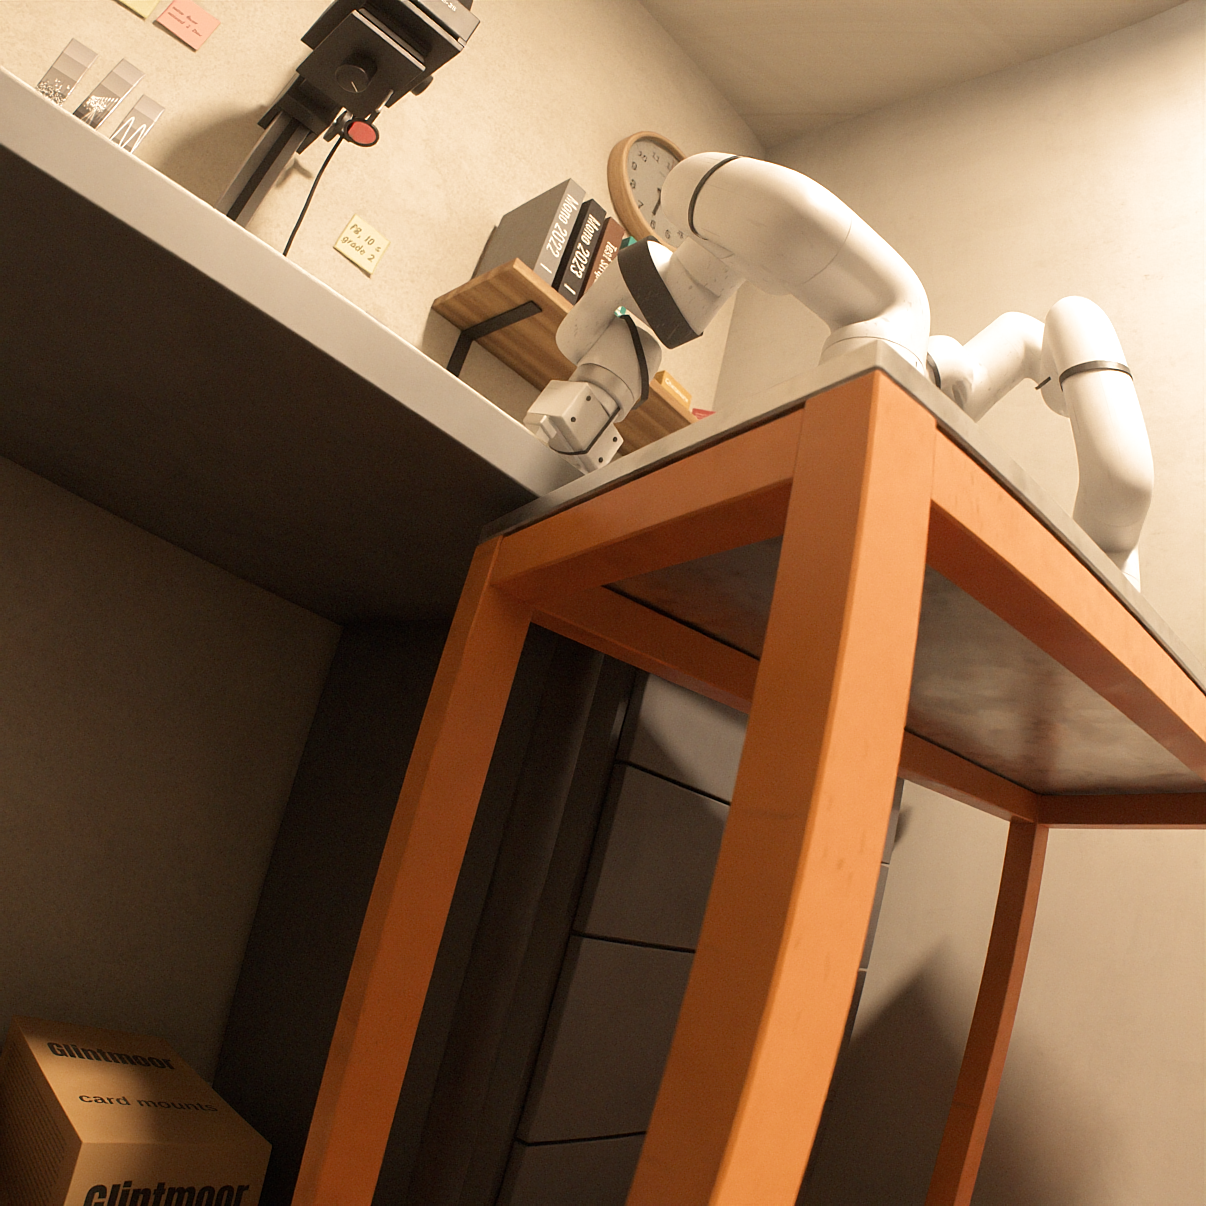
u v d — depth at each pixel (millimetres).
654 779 705
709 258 824
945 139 1624
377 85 828
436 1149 513
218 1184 564
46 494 836
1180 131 1200
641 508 407
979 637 505
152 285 413
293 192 1078
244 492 706
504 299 1193
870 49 1664
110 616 892
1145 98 1278
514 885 579
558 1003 621
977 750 770
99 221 360
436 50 814
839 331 564
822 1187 955
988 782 826
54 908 807
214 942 952
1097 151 1319
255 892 1002
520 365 1354
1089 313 750
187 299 421
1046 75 1480
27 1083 578
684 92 1813
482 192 1339
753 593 537
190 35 936
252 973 916
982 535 319
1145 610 417
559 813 607
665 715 719
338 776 952
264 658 1040
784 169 549
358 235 1159
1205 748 478
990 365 883
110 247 382
